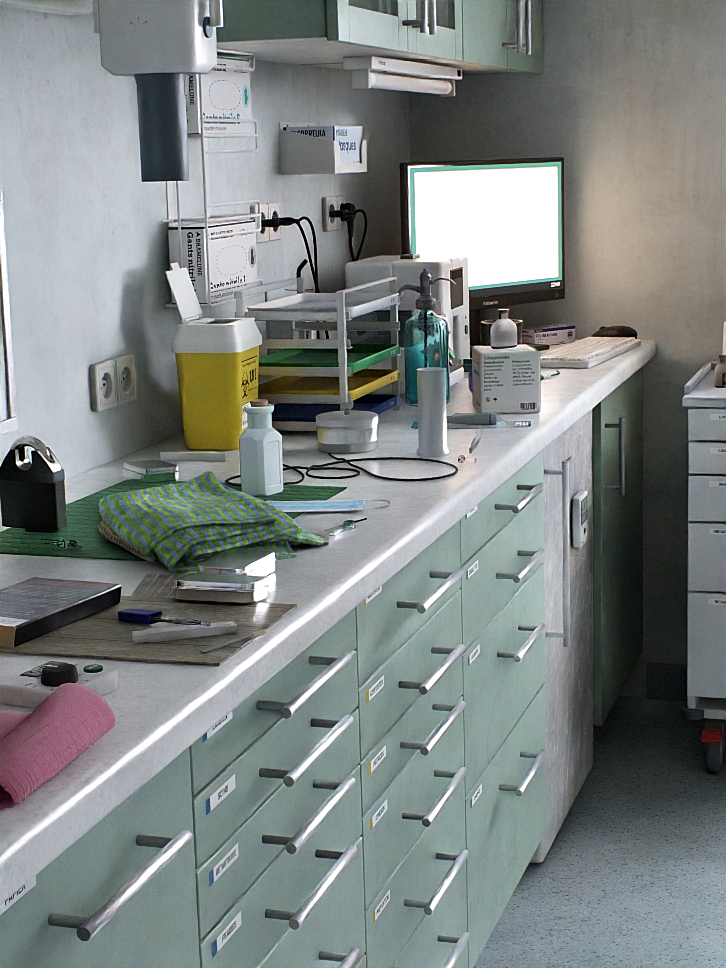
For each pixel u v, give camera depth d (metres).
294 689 1.857
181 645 1.674
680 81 4.068
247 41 2.732
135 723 1.458
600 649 3.754
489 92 4.200
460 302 3.681
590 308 4.226
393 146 4.142
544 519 3.182
